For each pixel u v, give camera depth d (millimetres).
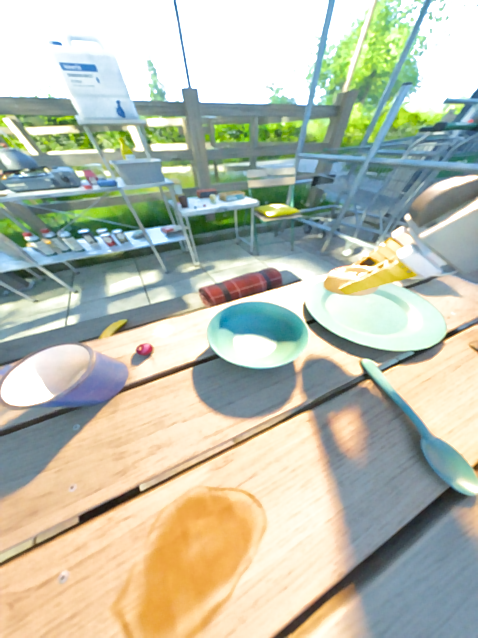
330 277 211
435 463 176
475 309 328
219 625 122
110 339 298
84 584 134
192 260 1850
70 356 230
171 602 128
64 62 771
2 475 179
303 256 1856
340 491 166
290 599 128
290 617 123
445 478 166
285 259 1820
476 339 281
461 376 240
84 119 919
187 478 174
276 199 2517
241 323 301
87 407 223
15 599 130
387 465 178
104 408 222
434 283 386
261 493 166
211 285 649
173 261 1845
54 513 160
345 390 242
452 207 120
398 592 129
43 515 159
